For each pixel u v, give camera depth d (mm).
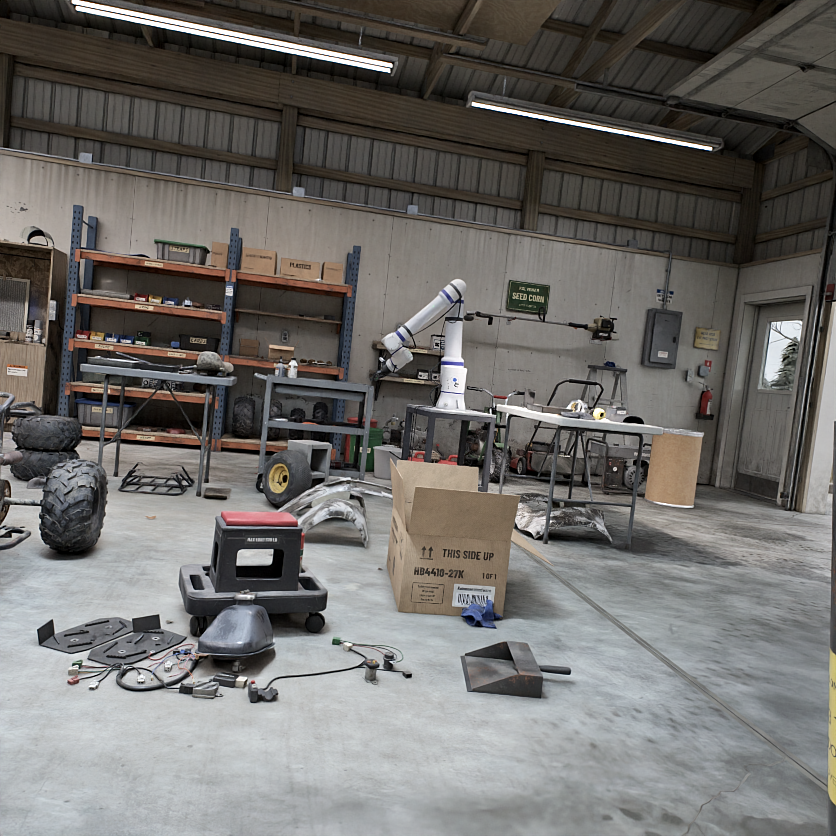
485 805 1524
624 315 7756
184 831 1341
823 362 6571
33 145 6668
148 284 6788
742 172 7854
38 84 6633
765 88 5703
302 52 5585
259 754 1625
